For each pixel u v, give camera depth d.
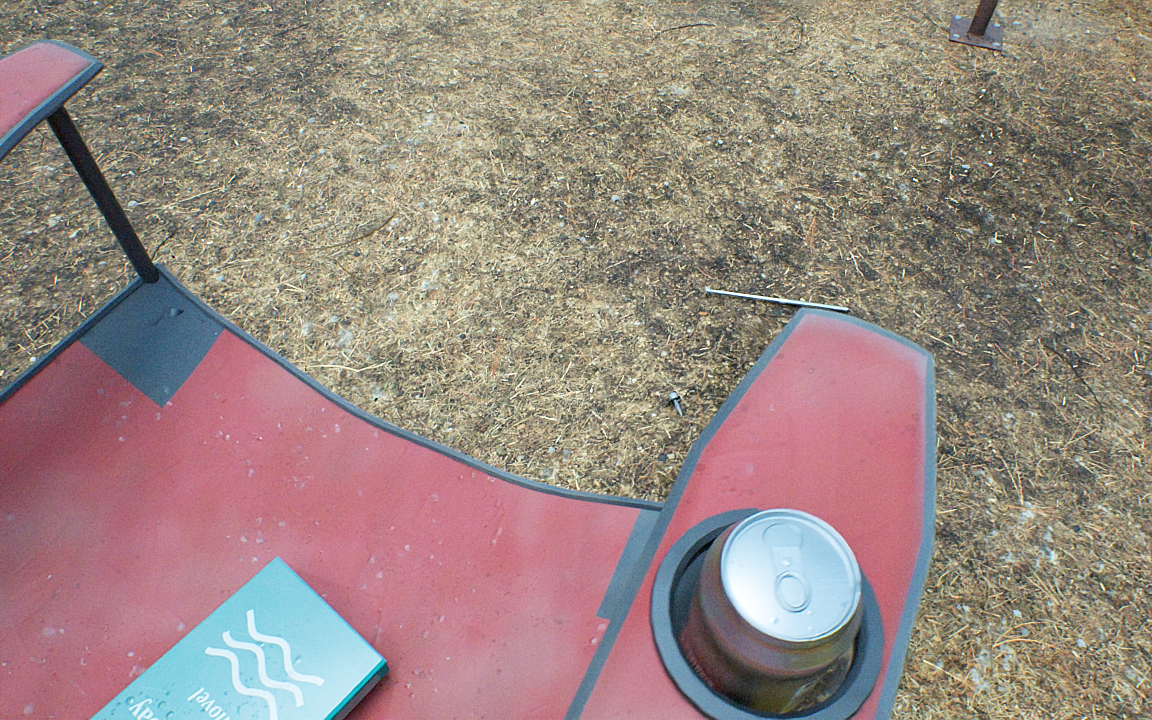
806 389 0.416
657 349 1.222
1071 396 1.196
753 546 0.320
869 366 0.428
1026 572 1.017
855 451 0.394
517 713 0.548
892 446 0.398
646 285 1.305
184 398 0.683
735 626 0.306
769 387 0.419
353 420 0.690
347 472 0.673
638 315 1.264
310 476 0.669
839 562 0.318
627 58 1.722
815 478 0.386
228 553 0.635
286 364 0.695
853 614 0.308
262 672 0.553
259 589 0.592
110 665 0.577
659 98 1.632
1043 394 1.197
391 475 0.667
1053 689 0.926
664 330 1.246
